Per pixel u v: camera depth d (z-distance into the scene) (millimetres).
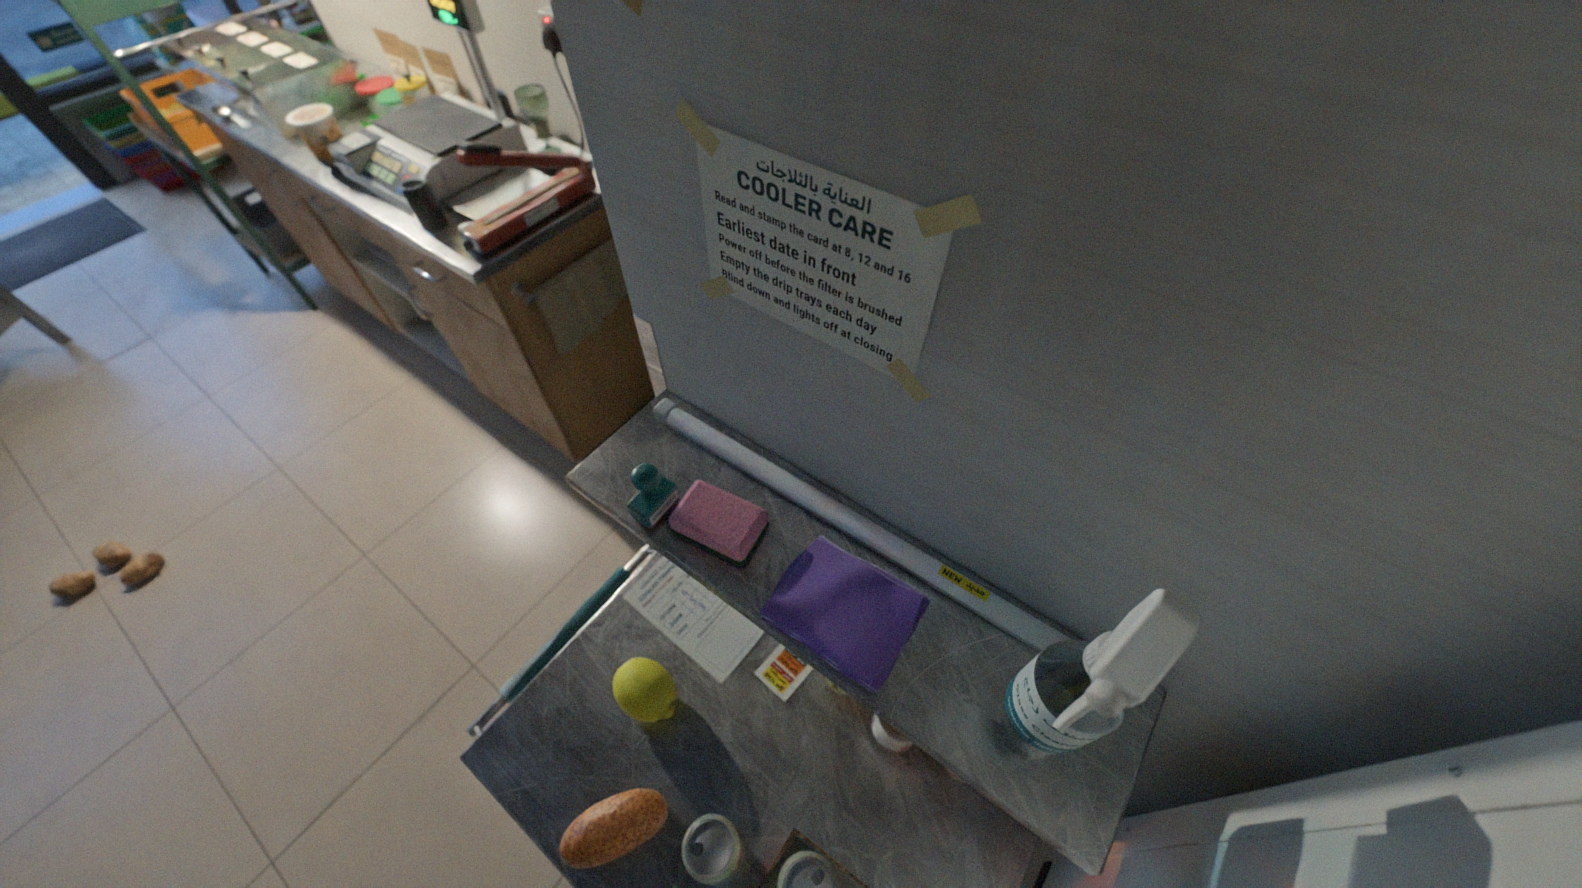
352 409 2361
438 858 1463
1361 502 317
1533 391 245
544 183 1529
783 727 820
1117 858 610
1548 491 264
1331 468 315
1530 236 217
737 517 604
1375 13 205
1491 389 253
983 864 722
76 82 3198
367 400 2387
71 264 3007
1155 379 343
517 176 1587
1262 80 234
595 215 1599
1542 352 235
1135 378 350
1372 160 229
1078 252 322
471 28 1428
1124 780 483
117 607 1886
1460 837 295
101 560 1940
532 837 753
